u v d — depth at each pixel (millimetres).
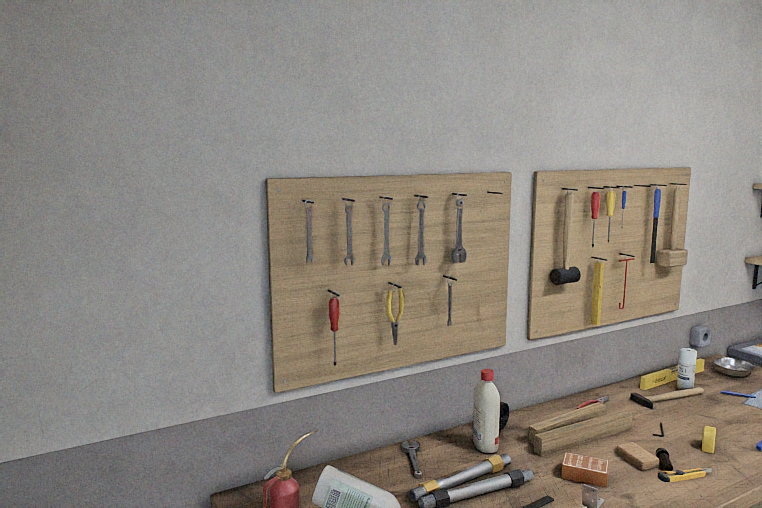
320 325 1713
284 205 1605
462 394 2039
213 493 1652
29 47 1289
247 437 1676
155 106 1429
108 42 1360
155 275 1489
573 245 2165
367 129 1712
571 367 2287
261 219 1600
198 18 1446
